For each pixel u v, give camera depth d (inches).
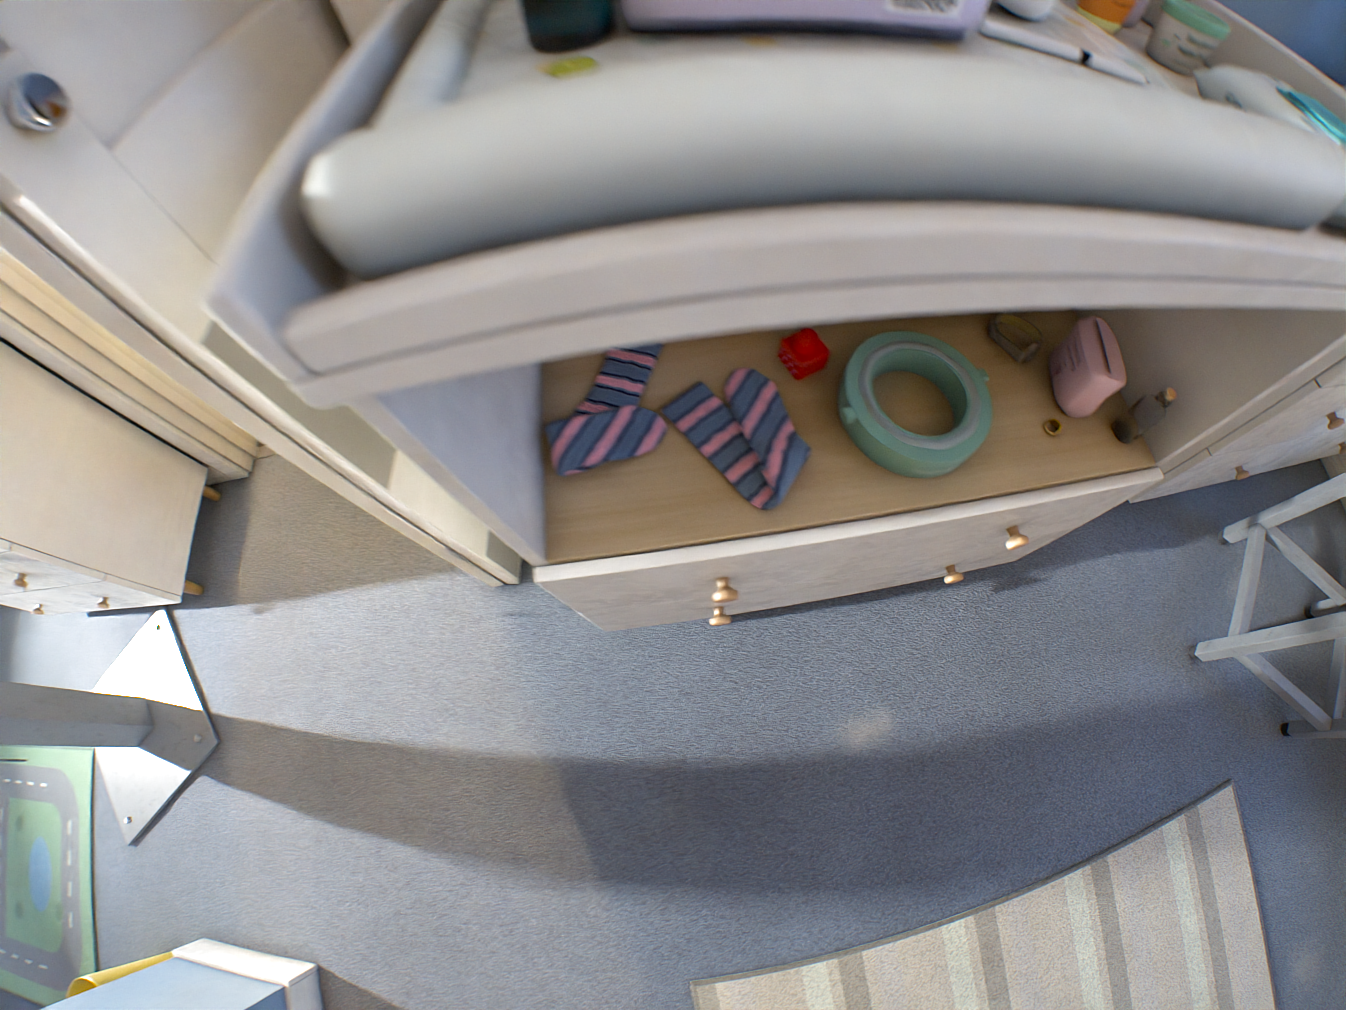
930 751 33.72
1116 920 25.97
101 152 7.80
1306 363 12.04
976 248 6.76
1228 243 6.33
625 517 21.95
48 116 5.78
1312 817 25.33
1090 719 32.86
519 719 37.12
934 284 7.53
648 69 6.03
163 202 10.00
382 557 43.24
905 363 23.26
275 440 17.37
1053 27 10.85
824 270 7.12
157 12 8.30
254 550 44.60
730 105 5.98
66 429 28.48
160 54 8.86
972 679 35.43
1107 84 5.86
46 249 7.62
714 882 31.48
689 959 29.26
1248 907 23.70
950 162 6.57
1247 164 5.90
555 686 37.98
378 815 34.40
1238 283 7.34
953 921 28.24
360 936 30.32
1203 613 34.59
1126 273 7.21
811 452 22.48
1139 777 30.32
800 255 6.81
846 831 32.11
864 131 6.20
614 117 6.01
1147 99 5.78
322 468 20.00
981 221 6.44
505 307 7.07
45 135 6.32
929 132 6.18
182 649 40.81
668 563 21.43
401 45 10.74
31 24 5.34
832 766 34.10
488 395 16.89
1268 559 35.40
